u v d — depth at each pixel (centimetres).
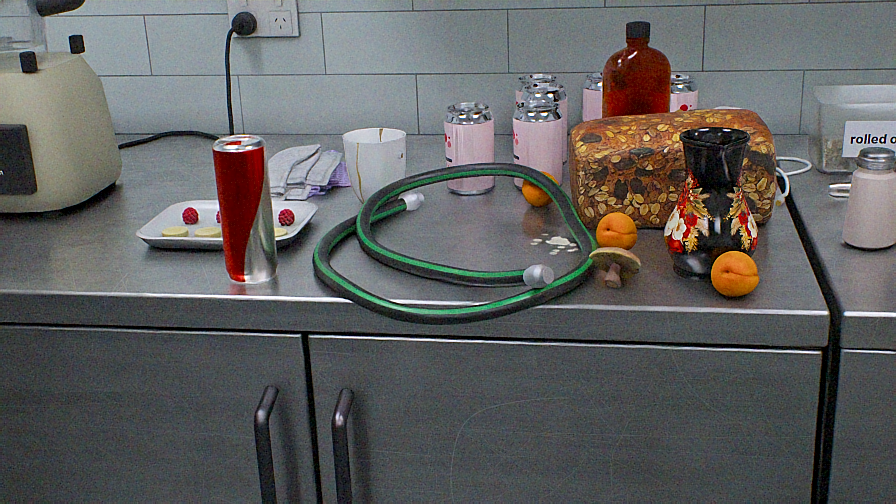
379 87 181.3
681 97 158.8
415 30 177.1
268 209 120.8
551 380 117.4
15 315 124.3
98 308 122.3
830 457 115.8
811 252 128.0
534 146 146.9
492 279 115.8
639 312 112.3
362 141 149.1
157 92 187.8
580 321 113.7
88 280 125.3
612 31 172.3
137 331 123.5
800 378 112.8
